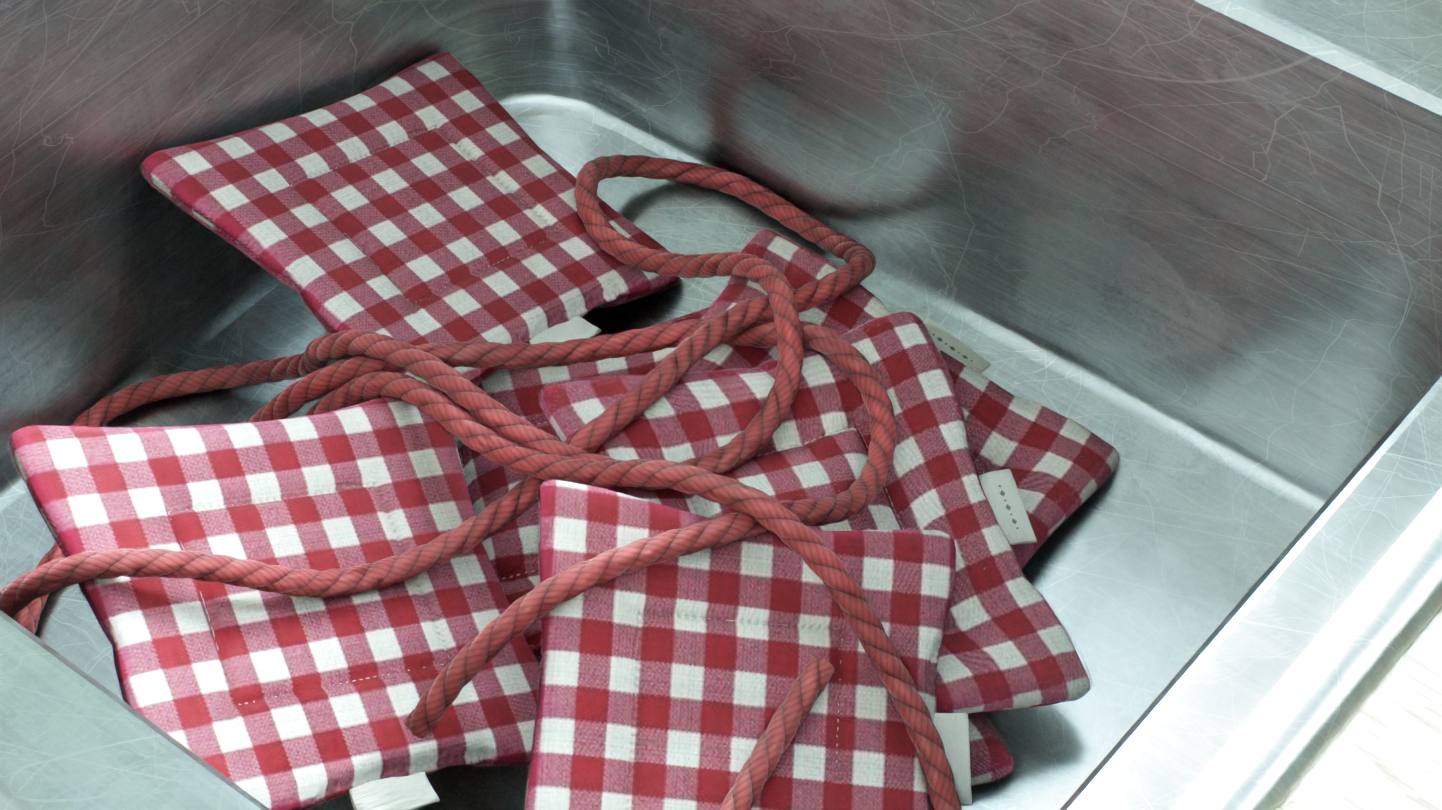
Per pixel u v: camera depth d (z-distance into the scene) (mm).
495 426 874
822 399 911
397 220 971
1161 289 931
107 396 985
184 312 1004
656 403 894
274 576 827
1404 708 681
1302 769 670
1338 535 712
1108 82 892
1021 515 905
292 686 828
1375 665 686
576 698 811
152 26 933
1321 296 885
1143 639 907
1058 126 918
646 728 815
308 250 944
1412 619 694
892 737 835
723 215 1038
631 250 984
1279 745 671
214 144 965
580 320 976
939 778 830
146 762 687
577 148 1064
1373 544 710
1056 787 873
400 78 1027
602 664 816
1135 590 919
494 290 964
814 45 975
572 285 980
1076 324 969
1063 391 975
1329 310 886
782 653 832
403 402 902
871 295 962
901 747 835
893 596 847
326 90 1013
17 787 682
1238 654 691
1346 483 725
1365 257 863
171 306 997
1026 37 905
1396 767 671
